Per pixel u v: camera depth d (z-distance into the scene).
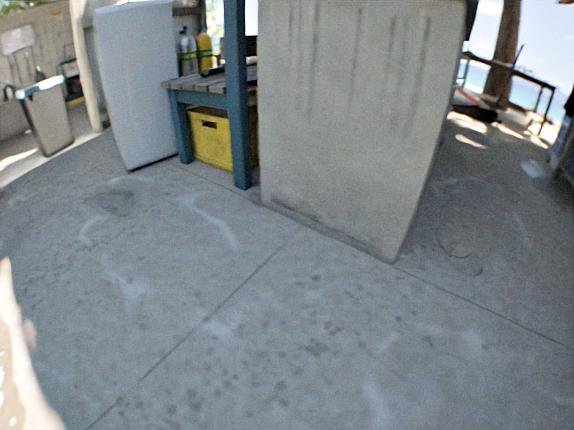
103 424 0.404
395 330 0.652
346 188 0.797
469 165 1.508
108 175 1.280
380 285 0.775
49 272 0.730
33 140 1.965
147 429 0.422
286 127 0.810
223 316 0.682
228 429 0.451
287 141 0.837
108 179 1.245
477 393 0.479
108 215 1.004
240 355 0.597
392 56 0.518
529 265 0.813
